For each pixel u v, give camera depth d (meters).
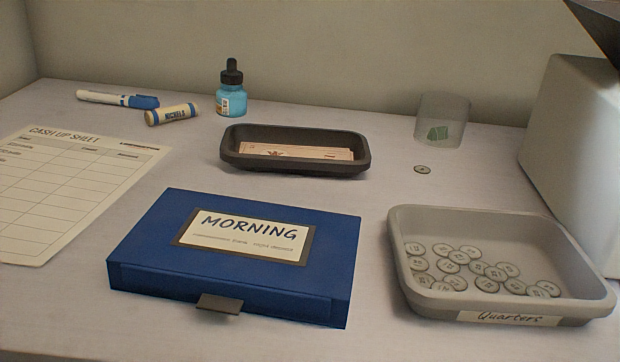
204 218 0.486
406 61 0.848
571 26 0.803
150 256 0.430
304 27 0.830
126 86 0.891
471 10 0.801
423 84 0.866
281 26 0.832
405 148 0.761
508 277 0.493
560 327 0.448
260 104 0.871
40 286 0.436
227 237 0.463
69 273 0.453
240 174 0.644
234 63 0.780
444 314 0.431
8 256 0.463
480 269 0.503
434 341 0.420
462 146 0.788
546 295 0.474
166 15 0.835
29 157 0.632
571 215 0.563
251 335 0.408
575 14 0.621
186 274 0.414
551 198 0.616
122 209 0.551
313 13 0.818
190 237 0.458
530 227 0.544
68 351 0.378
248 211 0.506
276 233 0.475
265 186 0.622
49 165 0.619
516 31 0.813
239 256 0.441
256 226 0.482
